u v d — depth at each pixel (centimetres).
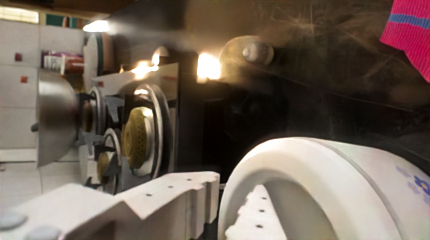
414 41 25.2
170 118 44.4
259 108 42.8
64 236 6.4
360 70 30.0
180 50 64.8
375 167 21.6
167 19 71.0
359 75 30.1
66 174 136.0
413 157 25.8
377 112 28.5
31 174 132.5
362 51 29.8
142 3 86.5
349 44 31.0
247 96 45.1
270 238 8.6
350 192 19.1
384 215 18.3
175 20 67.2
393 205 19.0
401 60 26.7
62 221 6.9
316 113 34.4
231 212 29.2
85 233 7.0
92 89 92.4
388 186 20.2
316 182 20.4
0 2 367.4
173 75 43.7
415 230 18.8
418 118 25.5
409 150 26.1
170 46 69.3
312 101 34.9
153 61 67.9
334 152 21.8
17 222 6.7
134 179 46.7
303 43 36.2
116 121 53.0
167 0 71.2
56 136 77.3
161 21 74.2
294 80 37.3
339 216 18.9
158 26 75.8
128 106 46.4
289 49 38.1
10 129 164.2
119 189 66.4
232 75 48.4
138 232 8.8
